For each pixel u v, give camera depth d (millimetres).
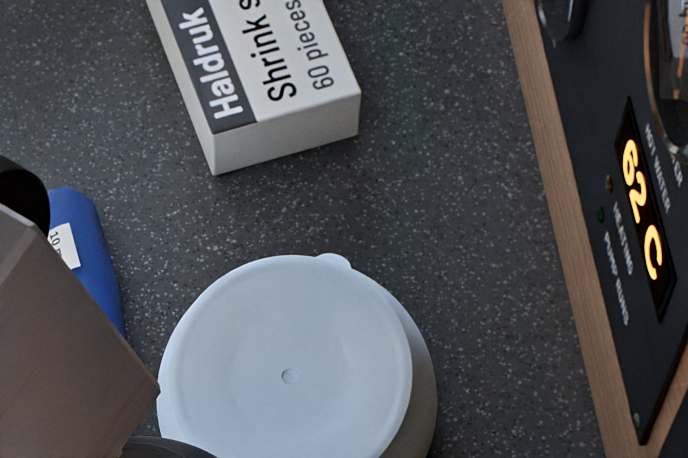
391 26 981
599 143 809
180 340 821
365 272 918
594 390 877
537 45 915
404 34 978
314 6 944
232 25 941
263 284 822
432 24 980
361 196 937
